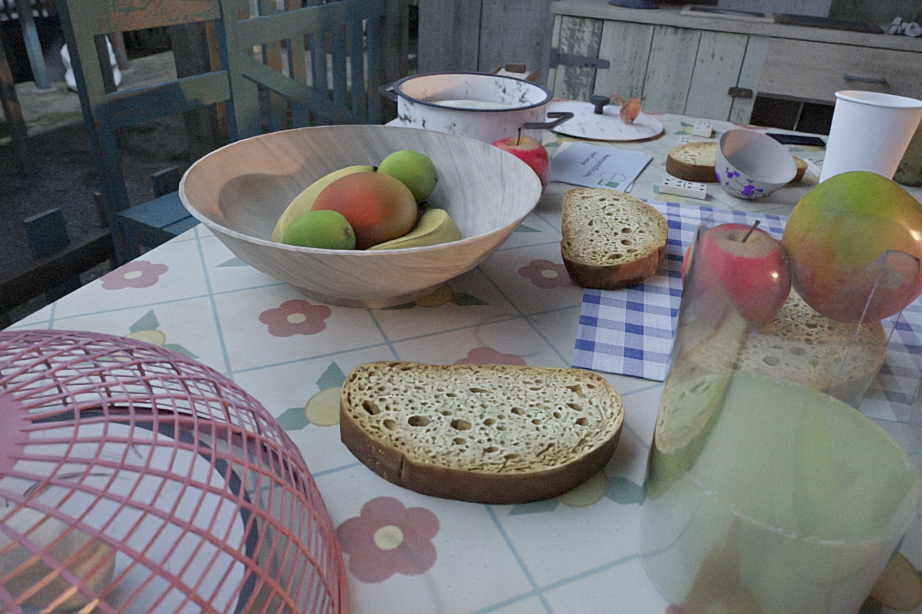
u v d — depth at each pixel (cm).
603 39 208.7
